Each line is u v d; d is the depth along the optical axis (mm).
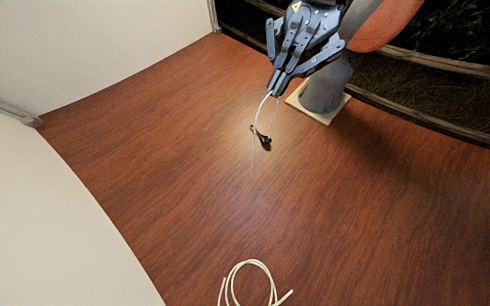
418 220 605
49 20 719
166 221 605
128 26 872
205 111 862
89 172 702
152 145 764
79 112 858
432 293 519
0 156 540
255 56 1090
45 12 706
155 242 574
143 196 650
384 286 519
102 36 828
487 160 714
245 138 778
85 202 595
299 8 215
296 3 216
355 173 688
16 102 783
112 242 532
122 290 435
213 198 643
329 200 636
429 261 552
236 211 619
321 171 694
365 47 547
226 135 787
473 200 641
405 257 554
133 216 616
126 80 978
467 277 540
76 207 547
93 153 745
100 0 772
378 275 530
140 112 861
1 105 741
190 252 558
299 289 511
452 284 531
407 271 538
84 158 734
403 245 569
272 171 696
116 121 832
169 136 787
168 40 1040
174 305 499
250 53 1106
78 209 546
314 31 204
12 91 760
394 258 551
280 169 700
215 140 774
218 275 527
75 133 797
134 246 570
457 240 581
